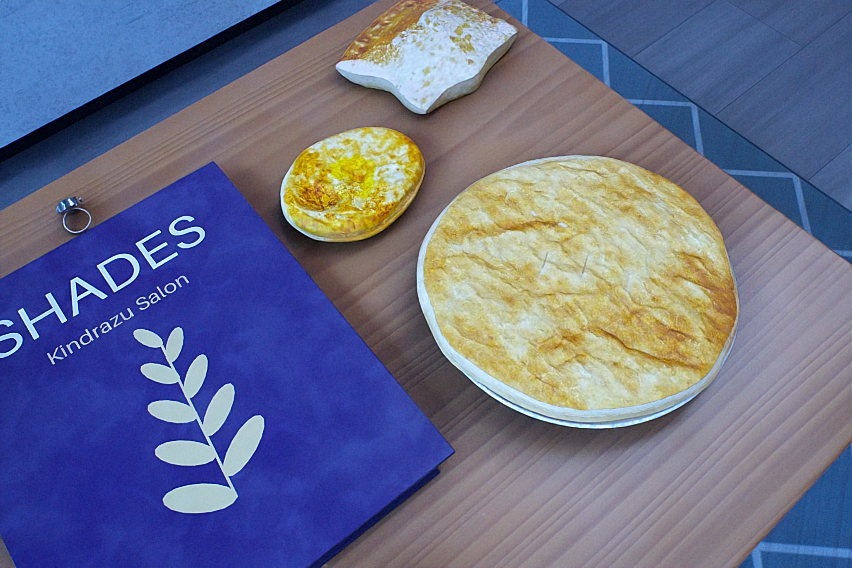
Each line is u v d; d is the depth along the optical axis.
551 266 0.488
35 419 0.470
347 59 0.637
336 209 0.547
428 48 0.623
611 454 0.473
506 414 0.488
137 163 0.604
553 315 0.470
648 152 0.603
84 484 0.448
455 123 0.622
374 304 0.533
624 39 1.308
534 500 0.459
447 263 0.495
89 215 0.569
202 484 0.447
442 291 0.483
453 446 0.478
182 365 0.488
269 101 0.638
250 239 0.539
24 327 0.504
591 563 0.440
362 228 0.543
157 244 0.538
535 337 0.462
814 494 0.887
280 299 0.513
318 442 0.460
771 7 1.346
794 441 0.476
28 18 0.992
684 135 1.182
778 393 0.493
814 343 0.512
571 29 1.314
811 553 0.852
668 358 0.457
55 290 0.519
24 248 0.562
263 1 1.232
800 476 0.464
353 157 0.577
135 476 0.450
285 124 0.624
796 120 1.203
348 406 0.472
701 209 0.519
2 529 0.435
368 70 0.628
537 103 0.632
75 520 0.437
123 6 1.072
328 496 0.442
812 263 0.545
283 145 0.612
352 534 0.447
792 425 0.482
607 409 0.442
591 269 0.489
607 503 0.458
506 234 0.505
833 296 0.531
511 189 0.526
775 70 1.263
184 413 0.471
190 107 0.636
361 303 0.533
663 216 0.510
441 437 0.460
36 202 0.585
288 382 0.481
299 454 0.456
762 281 0.538
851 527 0.867
